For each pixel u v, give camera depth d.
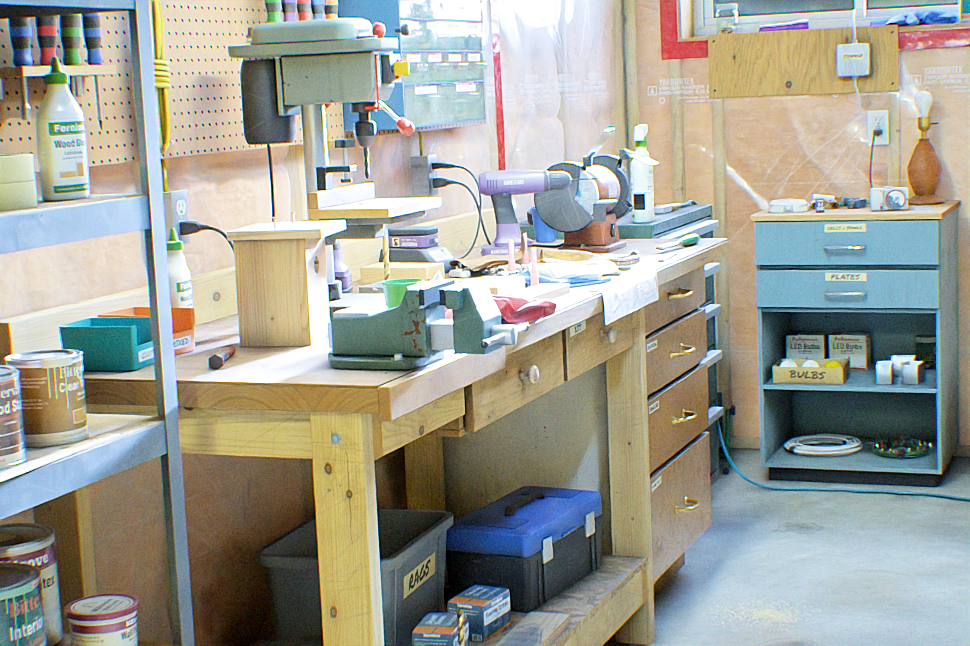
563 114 5.541
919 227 5.333
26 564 2.455
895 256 5.373
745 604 4.369
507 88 5.096
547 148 5.368
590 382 4.112
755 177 6.017
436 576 3.611
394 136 4.364
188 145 3.348
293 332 3.007
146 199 2.535
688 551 4.876
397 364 2.698
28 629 2.364
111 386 2.752
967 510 5.184
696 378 4.535
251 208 3.697
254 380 2.671
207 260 3.527
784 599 4.396
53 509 2.856
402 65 3.282
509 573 3.668
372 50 3.252
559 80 5.529
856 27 5.794
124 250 3.238
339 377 2.664
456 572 3.730
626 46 6.115
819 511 5.249
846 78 5.831
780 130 5.959
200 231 3.304
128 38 3.153
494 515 3.790
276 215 3.783
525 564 3.648
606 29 5.991
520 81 5.174
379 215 3.213
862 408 5.959
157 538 3.341
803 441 5.882
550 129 5.392
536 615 3.591
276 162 3.816
